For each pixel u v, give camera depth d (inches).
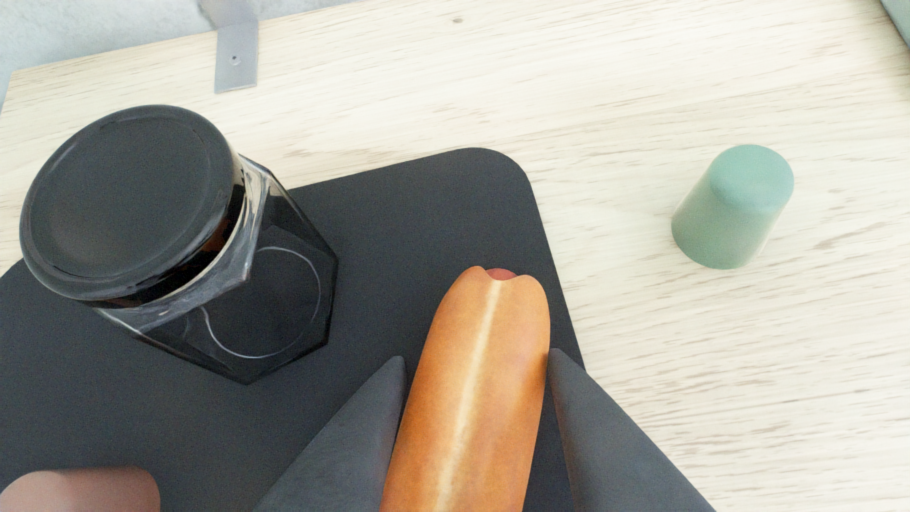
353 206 10.46
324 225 10.38
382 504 7.36
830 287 8.86
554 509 8.01
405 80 11.66
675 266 9.32
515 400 7.56
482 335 7.96
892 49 10.45
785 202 9.52
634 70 11.01
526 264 9.56
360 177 10.70
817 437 8.04
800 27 10.92
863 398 8.17
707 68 10.81
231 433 9.04
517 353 7.81
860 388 8.22
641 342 8.89
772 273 9.07
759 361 8.55
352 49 12.20
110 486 8.95
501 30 11.87
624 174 10.13
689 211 9.68
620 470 5.59
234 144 11.56
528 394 7.69
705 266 9.25
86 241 6.30
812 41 10.75
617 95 10.83
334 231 10.30
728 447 8.14
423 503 7.06
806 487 7.81
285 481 5.86
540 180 10.30
